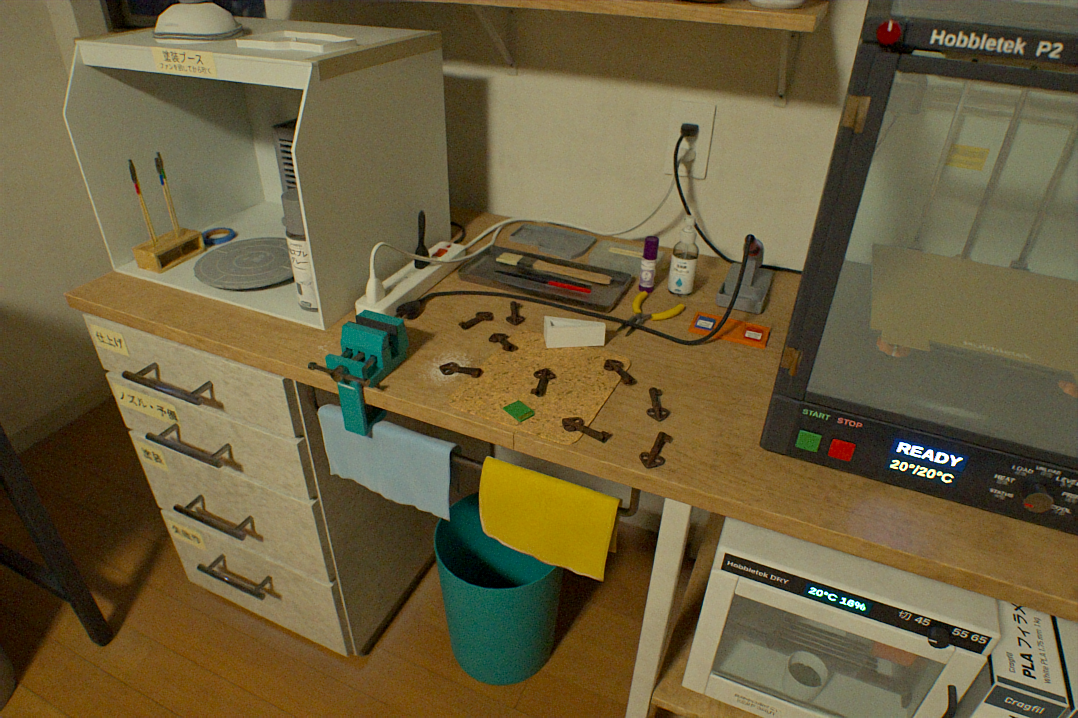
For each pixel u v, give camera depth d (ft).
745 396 2.652
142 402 3.457
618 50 3.514
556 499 2.520
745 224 3.701
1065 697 2.316
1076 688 2.344
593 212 4.039
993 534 2.064
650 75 3.513
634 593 4.669
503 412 2.514
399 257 3.402
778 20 2.470
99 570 4.683
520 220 4.058
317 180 2.711
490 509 2.682
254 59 2.615
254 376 2.934
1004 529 2.082
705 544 3.788
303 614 3.920
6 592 4.490
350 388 2.621
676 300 3.307
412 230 3.453
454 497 4.866
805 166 3.424
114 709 3.850
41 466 5.545
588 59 3.601
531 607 3.667
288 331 2.977
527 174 4.091
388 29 3.300
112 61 2.932
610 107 3.683
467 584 3.525
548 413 2.516
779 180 3.511
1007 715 2.419
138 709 3.858
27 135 5.131
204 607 4.467
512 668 3.966
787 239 3.647
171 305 3.148
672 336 3.021
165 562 4.767
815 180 3.438
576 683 4.099
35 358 5.619
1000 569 1.948
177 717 3.831
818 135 3.326
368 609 4.055
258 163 4.137
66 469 5.527
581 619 4.484
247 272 3.291
